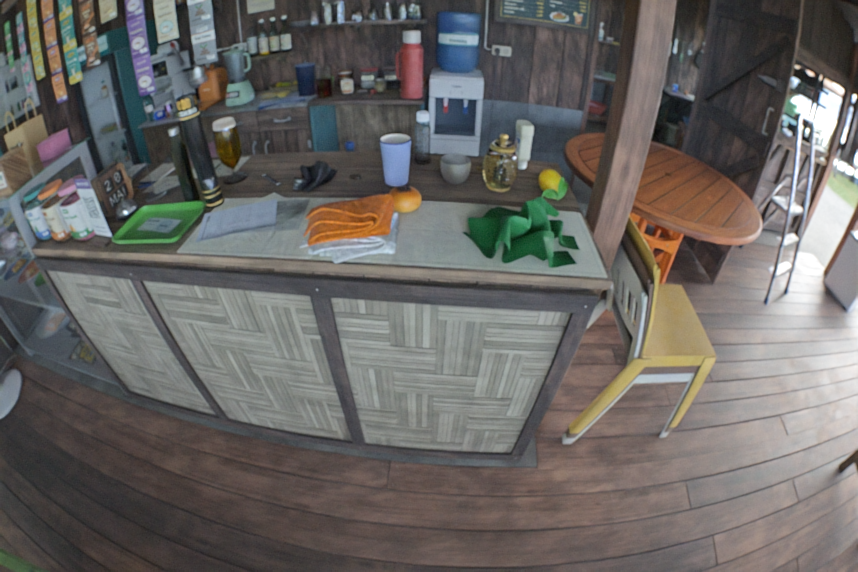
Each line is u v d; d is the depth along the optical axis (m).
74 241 0.865
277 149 2.273
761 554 0.818
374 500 1.223
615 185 0.862
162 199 1.026
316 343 0.937
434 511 1.194
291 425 1.277
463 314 0.824
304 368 1.018
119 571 0.811
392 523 1.156
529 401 1.032
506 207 0.950
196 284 0.824
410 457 1.361
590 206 0.983
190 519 1.071
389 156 0.969
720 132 1.930
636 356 1.083
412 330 0.871
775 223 2.721
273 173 1.117
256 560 0.997
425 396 1.049
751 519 0.962
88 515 0.949
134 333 1.038
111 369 1.246
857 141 1.621
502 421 1.114
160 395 1.319
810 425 1.221
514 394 1.011
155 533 1.010
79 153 1.048
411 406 1.092
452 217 0.908
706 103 2.017
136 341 1.068
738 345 1.717
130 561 0.863
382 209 0.799
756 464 1.163
